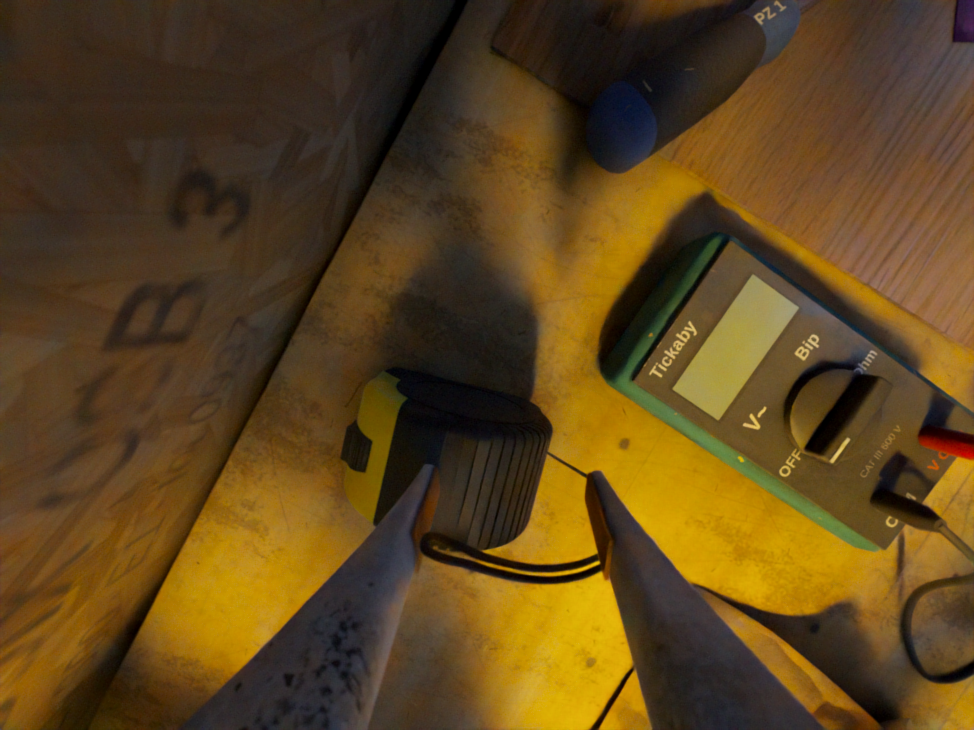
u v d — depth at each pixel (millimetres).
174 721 203
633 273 189
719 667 57
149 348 121
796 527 205
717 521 203
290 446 191
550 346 191
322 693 53
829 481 165
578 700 211
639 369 158
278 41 106
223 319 147
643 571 74
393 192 181
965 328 194
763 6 154
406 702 207
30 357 89
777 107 180
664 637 62
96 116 77
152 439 145
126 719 202
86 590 155
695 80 145
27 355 88
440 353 189
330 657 57
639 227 187
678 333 156
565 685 210
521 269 186
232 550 195
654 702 58
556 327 190
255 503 193
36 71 66
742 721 51
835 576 209
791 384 160
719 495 202
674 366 157
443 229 183
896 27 178
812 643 213
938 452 165
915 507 151
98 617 174
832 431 151
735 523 204
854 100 181
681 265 167
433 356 189
